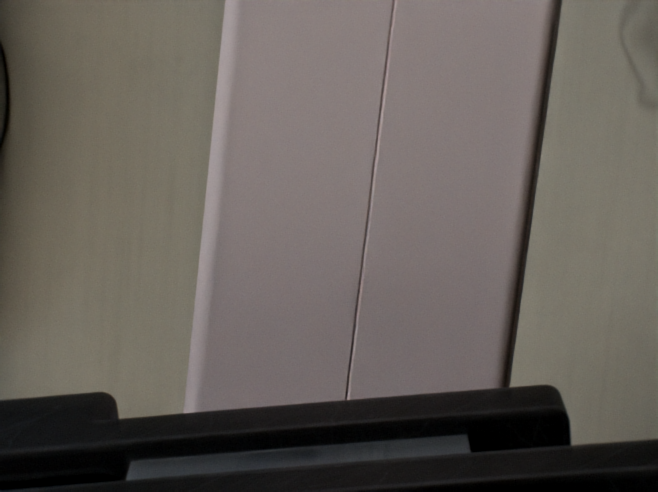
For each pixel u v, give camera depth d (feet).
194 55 1.733
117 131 1.815
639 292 1.422
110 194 1.829
